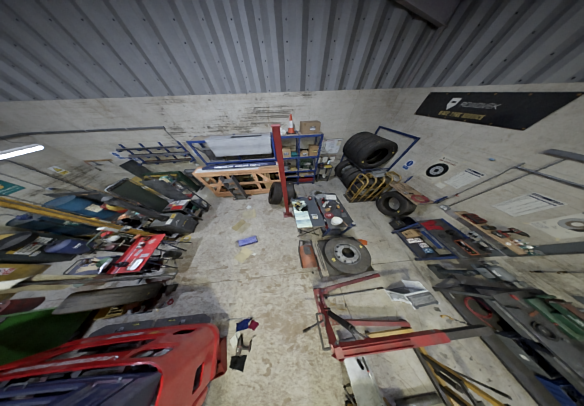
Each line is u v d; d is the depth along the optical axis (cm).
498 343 168.4
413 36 220.9
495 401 106.8
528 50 145.6
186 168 429.1
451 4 189.4
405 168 305.5
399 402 143.8
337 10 193.9
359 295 224.0
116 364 104.0
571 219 135.1
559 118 133.7
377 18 200.2
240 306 216.7
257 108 291.9
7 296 231.9
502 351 163.2
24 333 154.6
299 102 289.4
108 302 164.3
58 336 175.6
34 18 174.0
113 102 257.5
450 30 206.6
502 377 157.5
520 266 170.3
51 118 271.0
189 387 113.8
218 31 196.6
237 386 157.6
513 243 167.5
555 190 141.3
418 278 241.6
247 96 270.2
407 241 283.5
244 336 189.8
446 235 223.2
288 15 193.5
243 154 341.8
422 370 163.0
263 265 267.1
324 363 169.1
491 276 179.8
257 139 307.6
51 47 197.6
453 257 203.0
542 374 144.1
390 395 150.3
